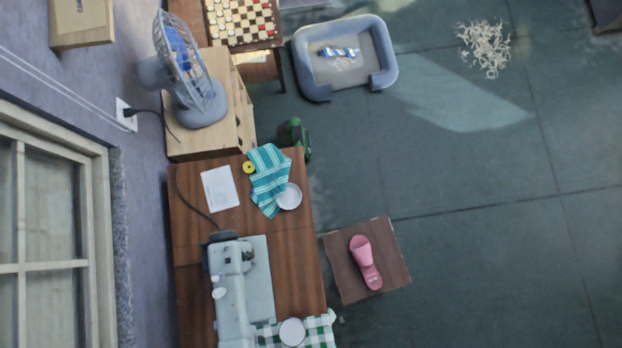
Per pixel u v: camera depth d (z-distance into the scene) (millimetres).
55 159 931
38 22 795
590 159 2100
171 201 1279
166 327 1202
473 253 2001
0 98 688
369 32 2185
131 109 1109
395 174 2077
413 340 1918
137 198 1133
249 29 1609
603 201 2057
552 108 2154
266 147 1323
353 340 1917
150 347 1075
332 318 1247
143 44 1368
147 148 1263
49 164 919
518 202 2053
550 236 2020
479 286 1970
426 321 1936
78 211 983
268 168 1298
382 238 1557
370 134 2118
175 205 1277
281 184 1264
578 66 2203
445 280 1974
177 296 1222
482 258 1996
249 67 1973
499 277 1979
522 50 2219
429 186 2066
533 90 2173
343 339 1917
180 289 1226
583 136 2124
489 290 1966
